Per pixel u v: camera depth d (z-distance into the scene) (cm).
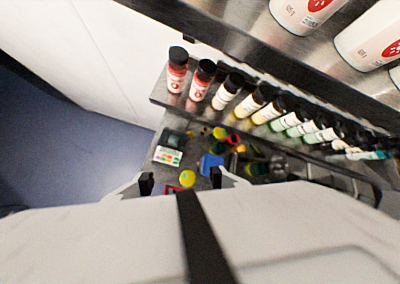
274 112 40.7
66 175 133.3
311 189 7.1
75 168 137.2
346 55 19.5
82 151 143.9
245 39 15.3
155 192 150.8
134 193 9.7
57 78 95.2
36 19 51.1
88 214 5.8
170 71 35.3
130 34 47.0
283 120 46.1
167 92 44.5
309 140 52.9
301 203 6.1
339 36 20.3
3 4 48.5
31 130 137.3
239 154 87.0
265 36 15.6
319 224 5.1
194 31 15.9
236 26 14.6
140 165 155.6
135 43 50.1
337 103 20.7
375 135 65.8
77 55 65.3
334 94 19.3
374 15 16.5
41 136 138.0
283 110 42.5
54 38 58.3
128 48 53.2
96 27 47.8
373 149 49.4
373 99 18.6
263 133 50.6
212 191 7.3
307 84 18.8
